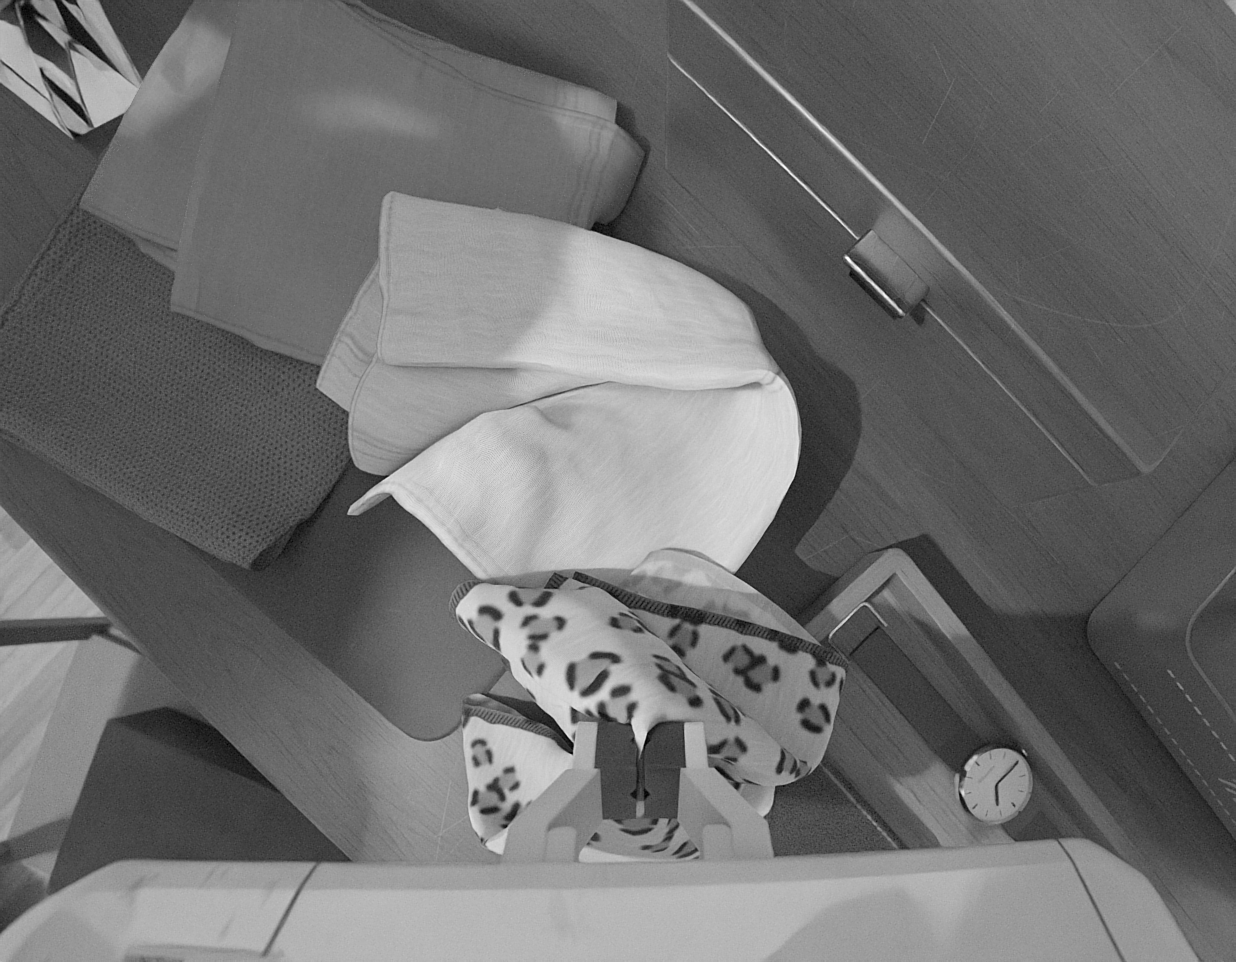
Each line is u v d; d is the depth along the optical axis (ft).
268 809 2.442
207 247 0.668
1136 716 0.940
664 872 0.360
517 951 0.310
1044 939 0.341
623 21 0.824
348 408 0.754
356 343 0.740
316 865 0.338
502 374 0.693
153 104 0.689
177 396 0.740
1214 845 0.965
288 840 2.455
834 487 0.875
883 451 0.882
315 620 0.794
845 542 0.878
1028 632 0.914
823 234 0.705
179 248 0.657
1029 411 0.695
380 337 0.675
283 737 0.797
